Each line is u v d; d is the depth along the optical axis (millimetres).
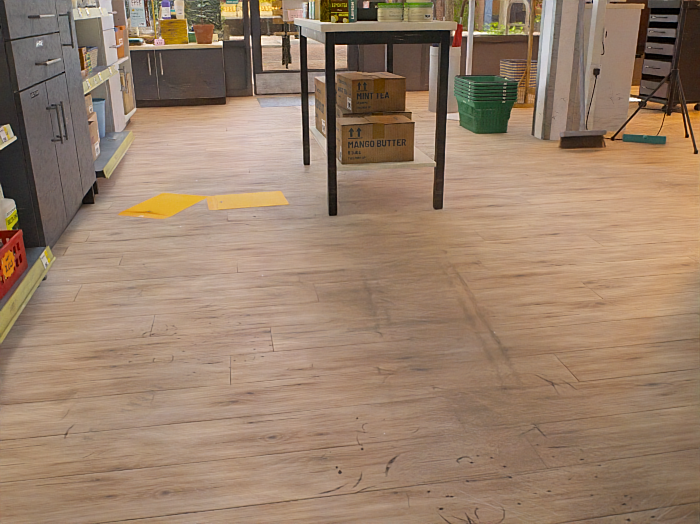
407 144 2724
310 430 1367
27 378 1563
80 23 3675
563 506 1152
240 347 1699
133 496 1185
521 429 1363
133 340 1738
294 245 2408
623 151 3859
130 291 2037
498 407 1438
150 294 2014
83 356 1661
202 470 1251
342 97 2991
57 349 1695
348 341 1725
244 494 1189
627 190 3066
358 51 6286
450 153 3837
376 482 1217
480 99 4262
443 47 2567
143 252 2355
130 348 1698
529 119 4914
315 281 2097
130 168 3559
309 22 2760
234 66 6144
